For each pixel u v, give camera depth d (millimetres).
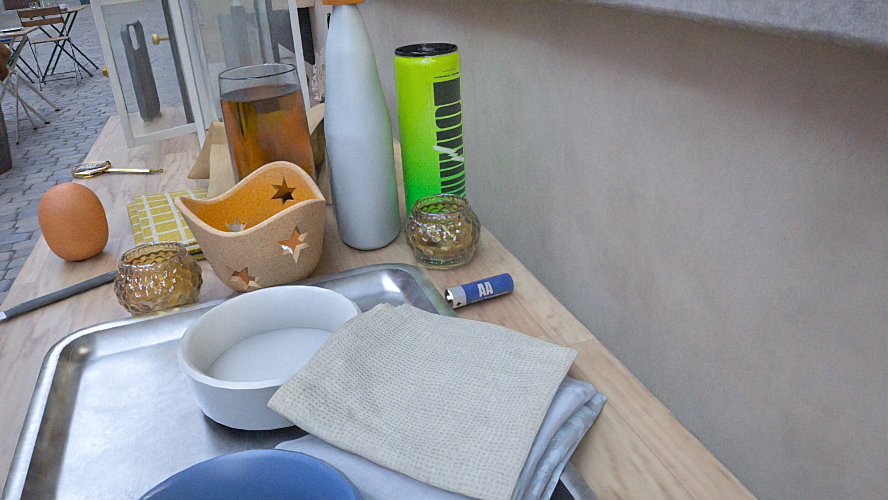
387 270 493
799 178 280
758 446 337
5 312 486
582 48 433
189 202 482
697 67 329
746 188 312
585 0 364
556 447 302
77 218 546
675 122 355
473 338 383
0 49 4340
